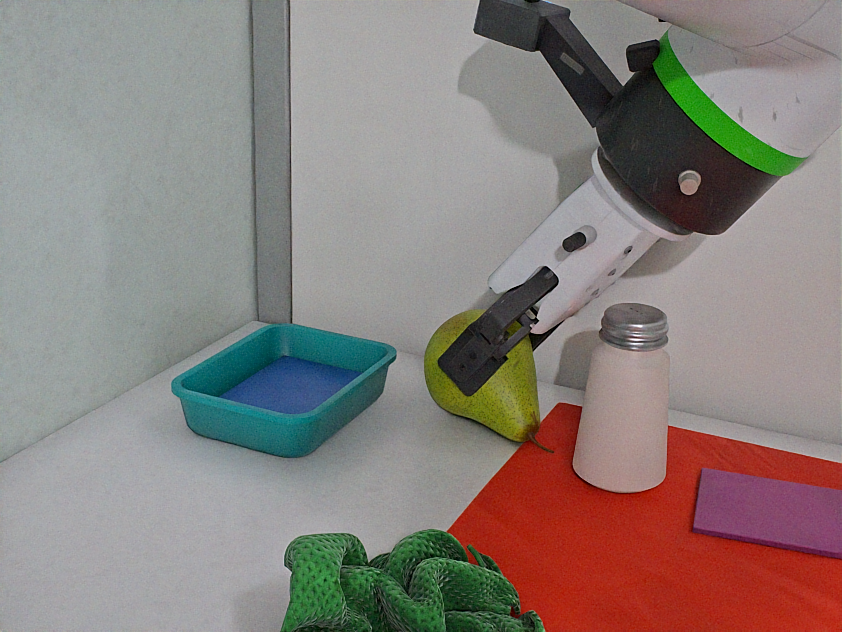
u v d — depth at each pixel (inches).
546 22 25.66
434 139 32.19
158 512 25.30
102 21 27.80
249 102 34.31
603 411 26.08
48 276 27.70
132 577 22.92
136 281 30.88
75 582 22.69
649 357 25.70
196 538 24.36
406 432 29.45
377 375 30.33
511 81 30.68
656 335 25.47
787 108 22.34
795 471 28.12
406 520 25.35
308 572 20.07
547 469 27.76
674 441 29.43
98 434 28.74
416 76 31.82
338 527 24.98
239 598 22.37
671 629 21.86
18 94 25.72
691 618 22.22
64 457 27.54
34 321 27.54
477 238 32.59
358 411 29.88
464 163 32.03
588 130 30.18
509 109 30.95
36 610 21.78
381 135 32.88
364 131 33.07
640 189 24.14
